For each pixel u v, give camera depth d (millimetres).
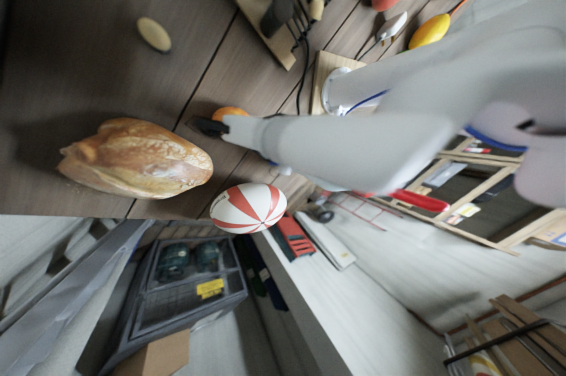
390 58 224
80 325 460
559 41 121
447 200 1594
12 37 136
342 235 2227
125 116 207
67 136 192
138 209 306
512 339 795
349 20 267
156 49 178
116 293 1081
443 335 1253
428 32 322
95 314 495
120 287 1124
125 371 688
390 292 1610
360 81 261
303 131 100
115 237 504
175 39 184
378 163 67
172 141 210
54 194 224
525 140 152
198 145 281
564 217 942
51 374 369
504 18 143
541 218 972
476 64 76
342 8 250
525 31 125
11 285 372
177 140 217
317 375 930
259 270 1423
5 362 230
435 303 1370
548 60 66
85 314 485
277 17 173
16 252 321
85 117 189
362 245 1985
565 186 99
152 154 190
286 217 1918
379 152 66
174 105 225
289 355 1091
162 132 204
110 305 1008
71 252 629
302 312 960
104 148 168
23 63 147
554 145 104
